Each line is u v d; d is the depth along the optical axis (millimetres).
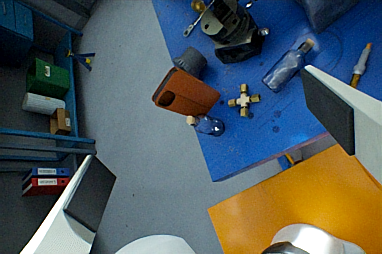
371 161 60
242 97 435
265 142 406
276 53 418
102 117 2310
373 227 351
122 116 2079
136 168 1833
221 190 1301
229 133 456
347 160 384
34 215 2089
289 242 338
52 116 2425
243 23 403
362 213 361
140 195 1750
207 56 525
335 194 388
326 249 332
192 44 563
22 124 2397
